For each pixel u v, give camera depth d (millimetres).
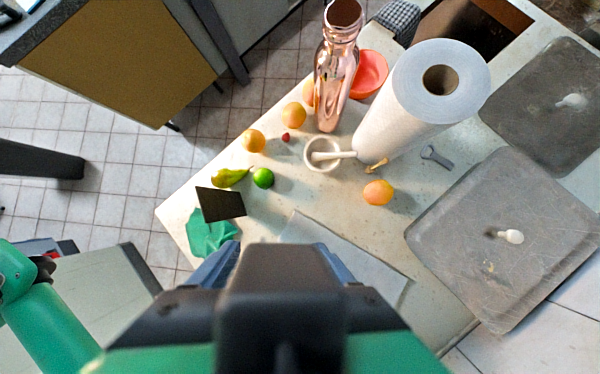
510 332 327
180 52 1012
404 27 459
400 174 426
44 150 1319
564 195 331
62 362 128
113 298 1104
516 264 329
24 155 1220
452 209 349
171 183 1471
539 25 434
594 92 406
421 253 342
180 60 1043
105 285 1118
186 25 943
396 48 461
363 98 439
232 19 1070
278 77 1485
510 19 466
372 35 471
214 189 340
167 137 1520
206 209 292
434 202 398
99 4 700
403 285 385
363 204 426
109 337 973
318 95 308
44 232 1530
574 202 328
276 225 440
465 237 342
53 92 1684
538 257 327
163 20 861
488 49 572
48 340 131
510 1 447
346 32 196
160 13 835
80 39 735
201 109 1519
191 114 1523
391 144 291
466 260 337
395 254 408
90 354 137
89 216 1507
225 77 1532
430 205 401
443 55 213
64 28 688
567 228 328
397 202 420
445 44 215
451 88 218
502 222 339
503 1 454
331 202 434
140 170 1510
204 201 295
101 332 962
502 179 347
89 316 969
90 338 145
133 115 1101
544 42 428
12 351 727
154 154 1514
